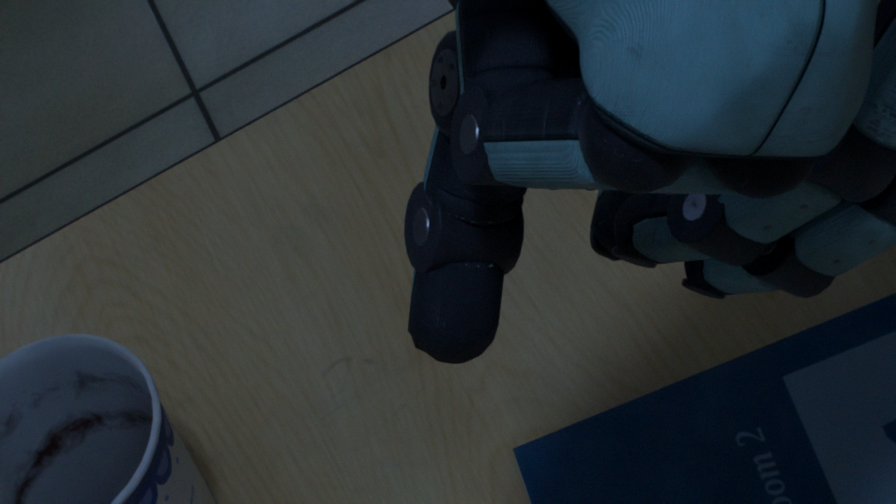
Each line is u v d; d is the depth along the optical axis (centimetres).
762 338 89.3
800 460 85.9
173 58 208.7
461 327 58.8
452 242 58.1
